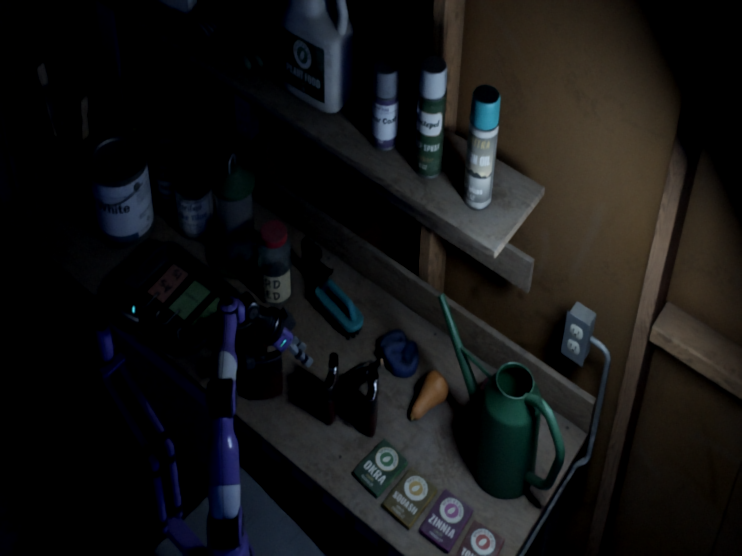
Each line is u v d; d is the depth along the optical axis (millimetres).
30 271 4137
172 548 2439
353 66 2497
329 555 2817
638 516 2785
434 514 2430
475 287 2807
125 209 2881
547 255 2584
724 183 2169
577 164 2398
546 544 2782
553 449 2570
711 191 2198
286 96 2541
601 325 2569
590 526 2931
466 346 2756
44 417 3703
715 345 2318
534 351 2766
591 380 2675
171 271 2892
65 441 3643
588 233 2467
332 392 2530
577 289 2569
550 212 2516
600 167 2359
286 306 2834
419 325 2807
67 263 2907
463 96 2534
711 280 2297
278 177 3095
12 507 3473
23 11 4026
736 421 2425
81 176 2992
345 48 2430
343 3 2370
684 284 2350
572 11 2226
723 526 2599
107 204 2868
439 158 2354
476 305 2836
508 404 2344
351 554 2934
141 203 2908
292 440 2562
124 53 3260
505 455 2397
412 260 2927
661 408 2560
